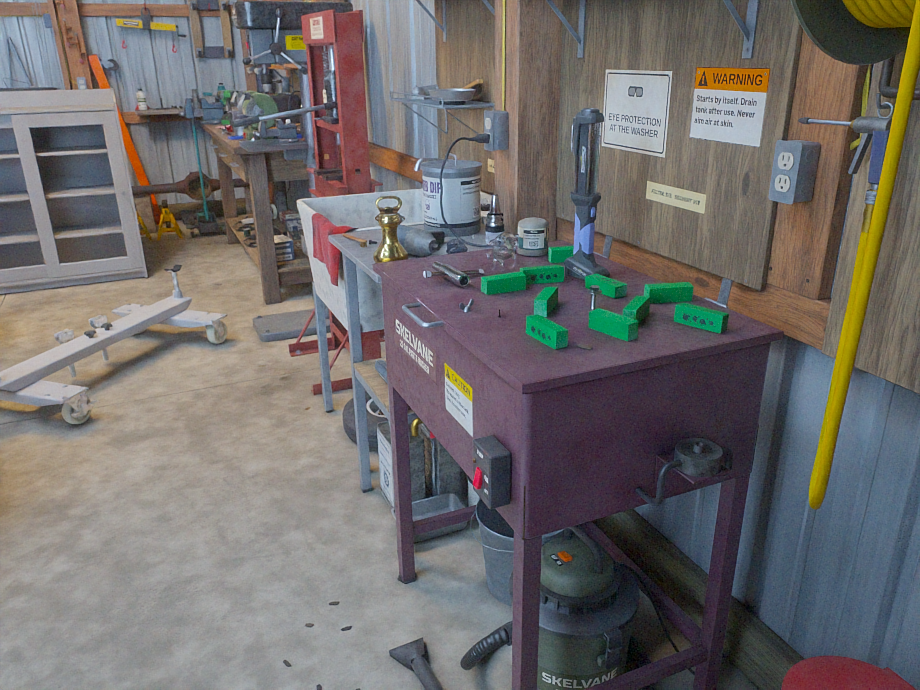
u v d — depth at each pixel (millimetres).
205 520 2297
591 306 1392
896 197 1146
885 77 1103
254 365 3433
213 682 1704
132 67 5942
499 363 1161
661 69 1599
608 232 1884
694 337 1255
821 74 1254
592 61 1826
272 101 3938
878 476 1326
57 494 2443
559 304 1426
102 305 4282
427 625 1866
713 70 1460
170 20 5939
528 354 1194
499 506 1218
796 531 1530
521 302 1440
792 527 1538
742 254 1470
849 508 1396
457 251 1876
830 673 1262
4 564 2109
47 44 5660
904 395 1252
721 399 1291
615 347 1217
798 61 1290
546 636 1514
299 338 3543
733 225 1480
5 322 4028
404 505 1928
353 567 2079
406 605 1934
